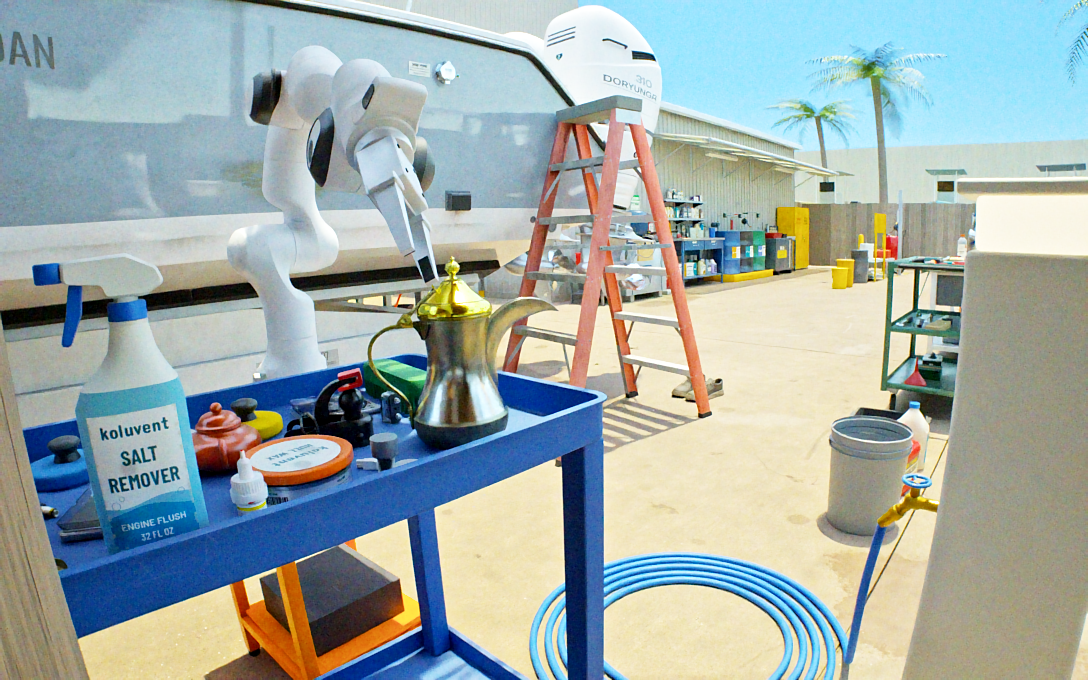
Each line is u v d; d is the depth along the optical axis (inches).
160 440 17.82
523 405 36.63
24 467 5.58
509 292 381.60
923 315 141.34
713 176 484.01
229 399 34.95
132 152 67.80
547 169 122.83
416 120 26.24
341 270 110.47
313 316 48.84
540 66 117.71
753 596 62.57
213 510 22.53
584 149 127.71
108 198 66.75
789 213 574.81
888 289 119.53
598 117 117.68
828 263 612.77
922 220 535.31
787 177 605.09
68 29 59.07
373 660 44.38
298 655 43.02
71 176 62.79
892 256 528.14
